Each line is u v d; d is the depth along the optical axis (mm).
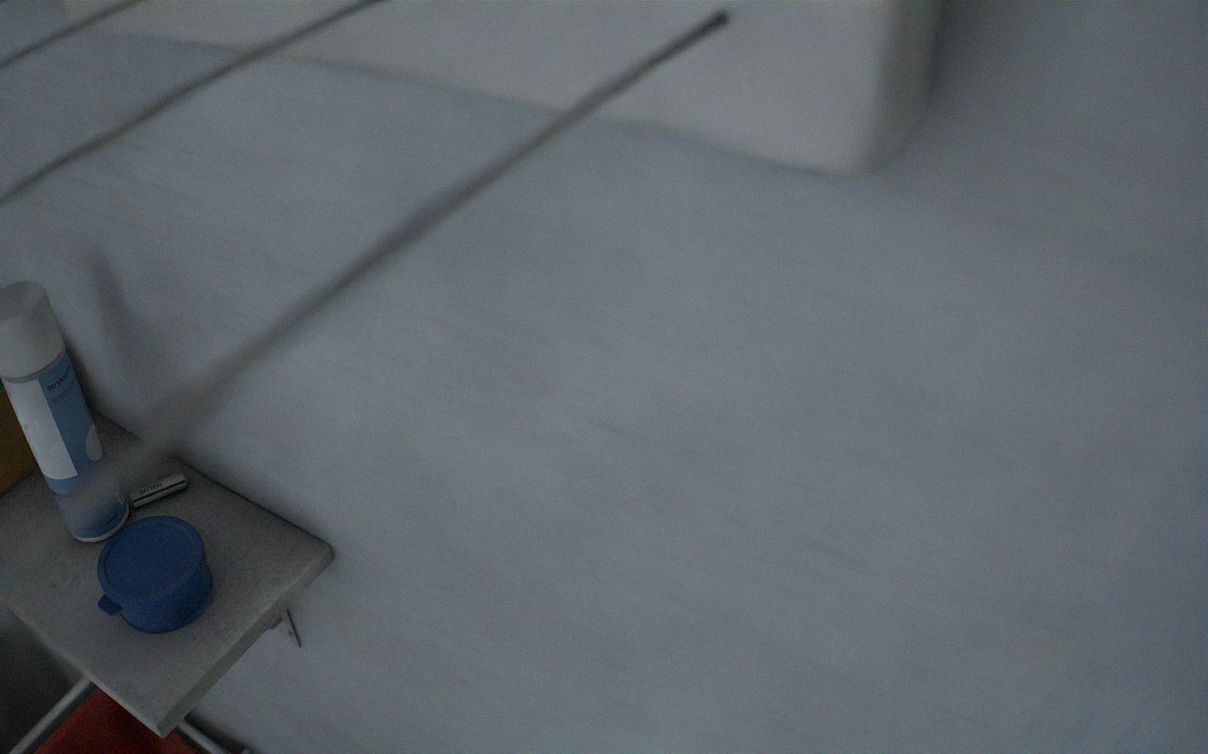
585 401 487
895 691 499
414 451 586
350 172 476
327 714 955
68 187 632
